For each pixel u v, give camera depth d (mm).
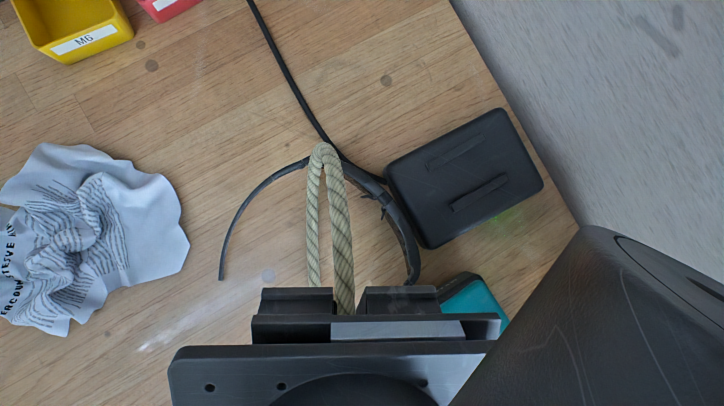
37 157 375
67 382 403
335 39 445
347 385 120
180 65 429
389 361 124
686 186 332
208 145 427
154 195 410
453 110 452
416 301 156
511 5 407
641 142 350
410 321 139
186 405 126
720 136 287
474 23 478
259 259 425
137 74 425
